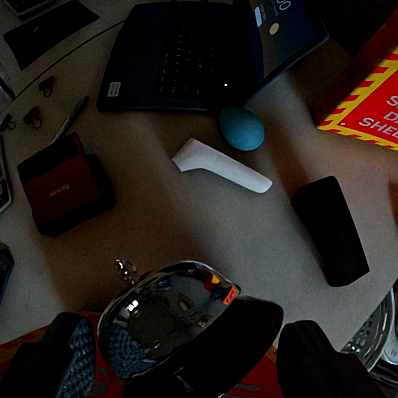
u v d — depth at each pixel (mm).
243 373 78
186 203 416
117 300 98
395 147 468
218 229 417
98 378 162
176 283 96
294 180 442
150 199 410
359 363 68
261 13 352
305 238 432
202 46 438
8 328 352
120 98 408
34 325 362
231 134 391
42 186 329
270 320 96
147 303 91
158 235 405
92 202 384
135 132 420
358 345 708
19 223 378
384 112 360
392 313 626
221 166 395
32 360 57
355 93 333
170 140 425
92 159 392
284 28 300
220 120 401
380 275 442
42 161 321
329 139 461
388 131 415
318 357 73
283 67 308
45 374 55
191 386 77
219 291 100
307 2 244
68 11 438
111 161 409
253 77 371
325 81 480
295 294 419
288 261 424
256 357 82
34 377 51
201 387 76
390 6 319
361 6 355
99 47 433
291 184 440
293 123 456
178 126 429
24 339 186
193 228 412
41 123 402
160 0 468
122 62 417
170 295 92
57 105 409
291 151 448
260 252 420
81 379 78
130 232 400
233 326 91
